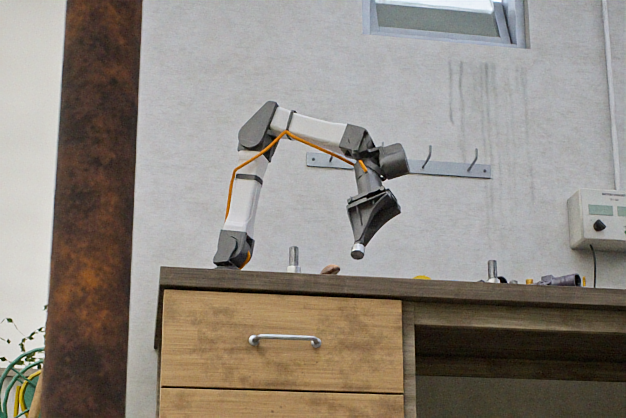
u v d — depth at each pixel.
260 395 2.069
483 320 2.220
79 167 0.754
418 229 2.839
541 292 2.223
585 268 2.901
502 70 3.003
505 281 2.320
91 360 0.721
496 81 2.991
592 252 2.852
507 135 2.956
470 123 2.944
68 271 0.736
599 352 2.684
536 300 2.216
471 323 2.214
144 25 2.837
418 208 2.854
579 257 2.906
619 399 2.826
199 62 2.840
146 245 2.693
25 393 4.239
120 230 0.755
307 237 2.776
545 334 2.493
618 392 2.830
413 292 2.171
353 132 2.348
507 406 2.764
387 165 2.320
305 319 2.123
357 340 2.132
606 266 2.914
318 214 2.797
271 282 2.121
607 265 2.915
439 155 2.903
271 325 2.107
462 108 2.951
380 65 2.937
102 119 0.764
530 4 3.073
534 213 2.913
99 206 0.748
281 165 2.812
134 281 2.665
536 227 2.904
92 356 0.722
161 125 2.778
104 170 0.756
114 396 0.727
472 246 2.856
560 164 2.964
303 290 2.129
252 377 2.075
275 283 2.122
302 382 2.091
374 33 2.992
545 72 3.027
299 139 2.396
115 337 0.736
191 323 2.079
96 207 0.747
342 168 2.839
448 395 2.742
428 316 2.200
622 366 2.801
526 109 2.987
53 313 0.734
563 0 3.097
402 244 2.820
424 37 3.018
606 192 2.866
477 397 2.755
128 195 0.767
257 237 2.751
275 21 2.911
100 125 0.762
